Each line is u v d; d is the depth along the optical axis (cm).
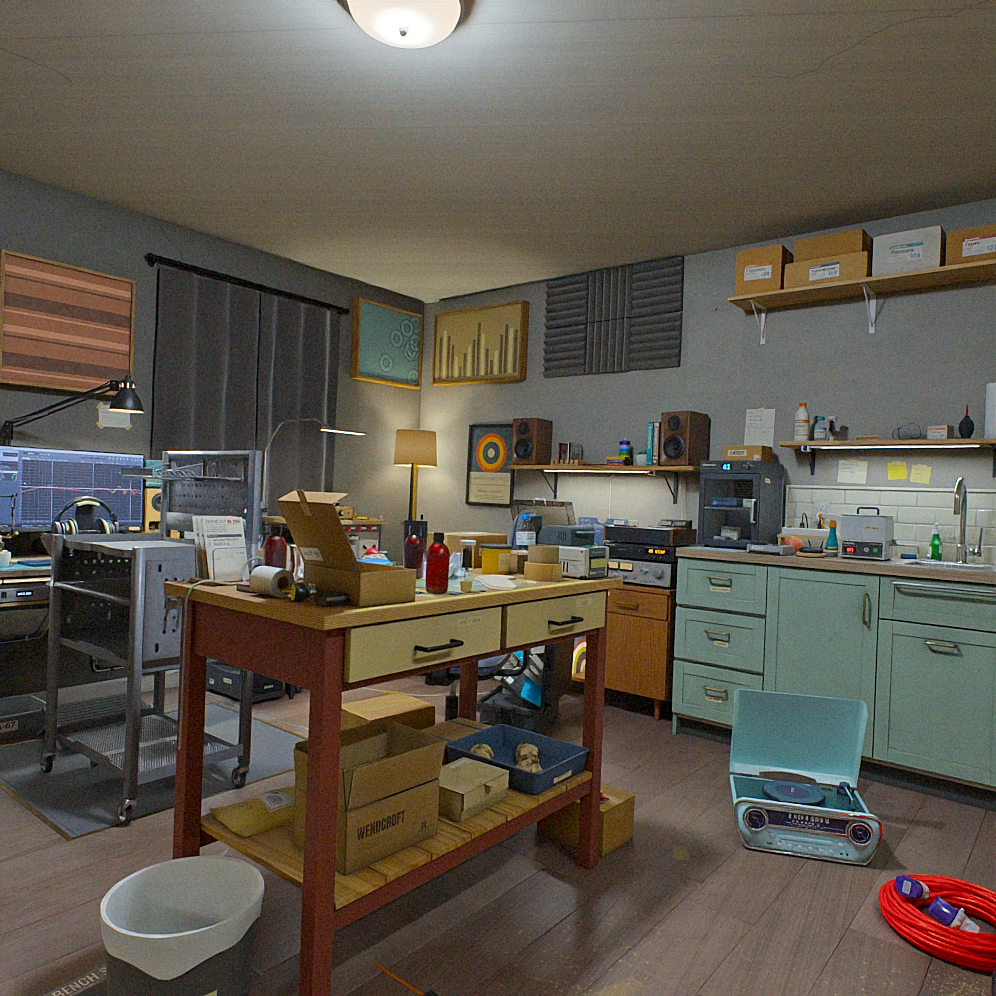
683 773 297.4
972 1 195.4
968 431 304.7
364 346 482.5
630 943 182.1
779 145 277.6
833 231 357.7
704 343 397.9
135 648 230.9
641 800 269.0
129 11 213.2
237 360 415.3
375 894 152.1
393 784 161.8
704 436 389.3
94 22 219.0
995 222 316.4
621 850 230.0
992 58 219.5
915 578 282.9
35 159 315.2
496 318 481.7
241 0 206.5
